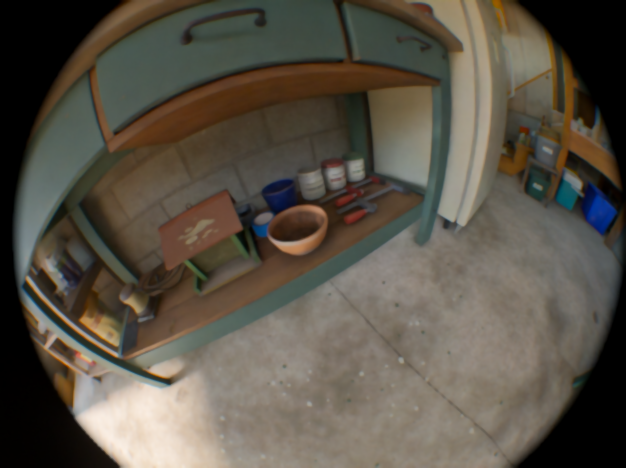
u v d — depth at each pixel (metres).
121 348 0.289
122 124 0.095
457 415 0.214
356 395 0.371
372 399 0.351
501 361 0.270
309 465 0.195
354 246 0.529
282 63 0.172
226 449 0.217
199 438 0.227
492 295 0.465
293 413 0.347
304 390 0.408
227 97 0.202
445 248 0.720
